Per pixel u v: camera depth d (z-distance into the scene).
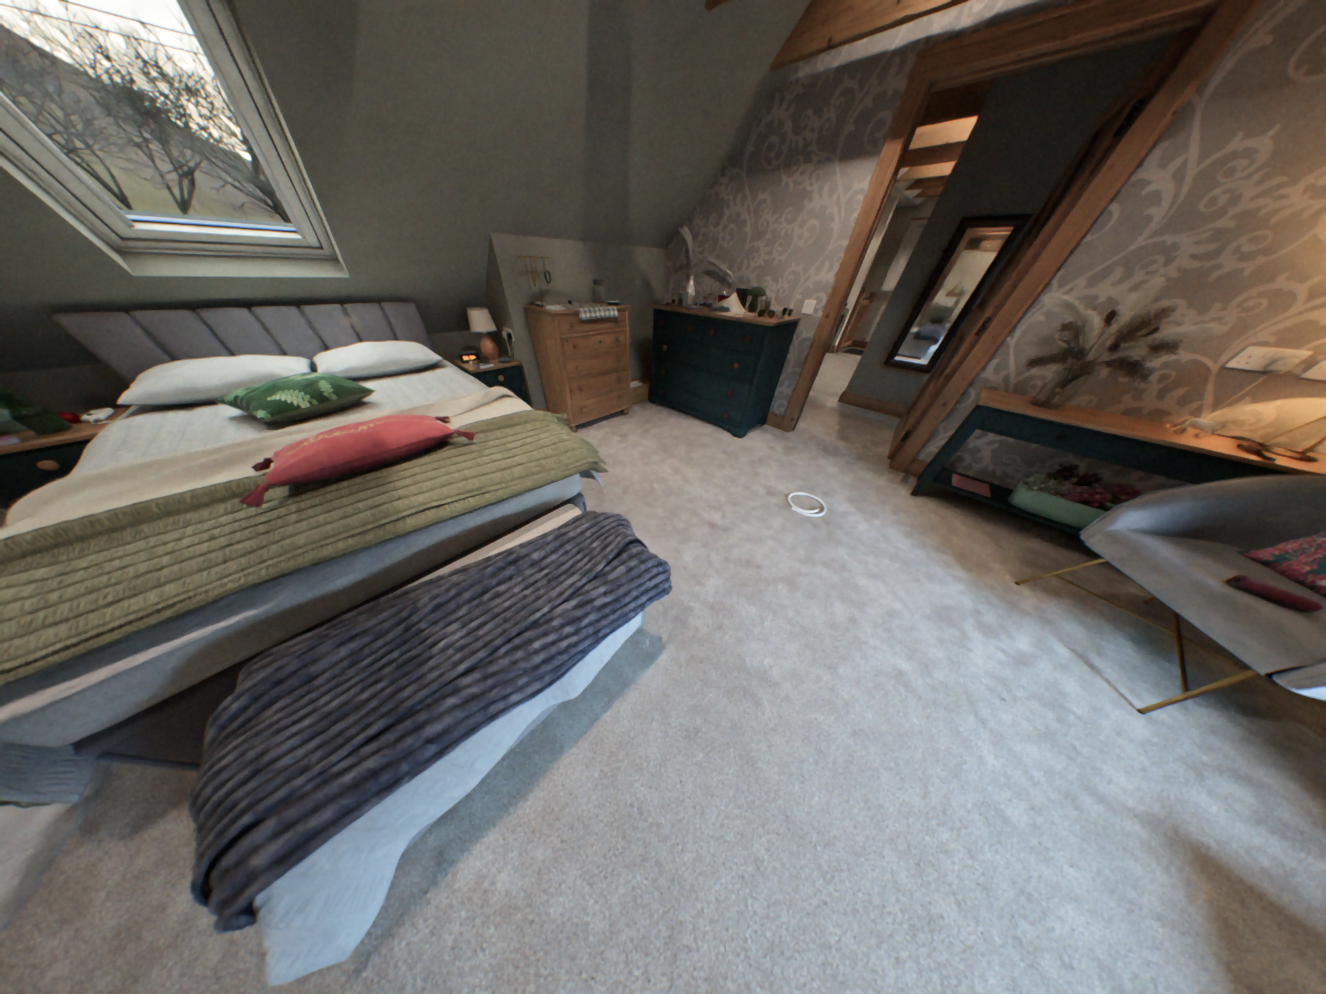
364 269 1.716
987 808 0.843
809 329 2.298
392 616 0.710
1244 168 1.091
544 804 0.821
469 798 0.825
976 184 2.201
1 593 0.571
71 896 0.680
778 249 2.206
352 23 0.970
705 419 2.811
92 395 1.574
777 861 0.755
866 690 1.073
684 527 1.714
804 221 2.030
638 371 3.342
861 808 0.835
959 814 0.832
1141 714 1.042
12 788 0.557
